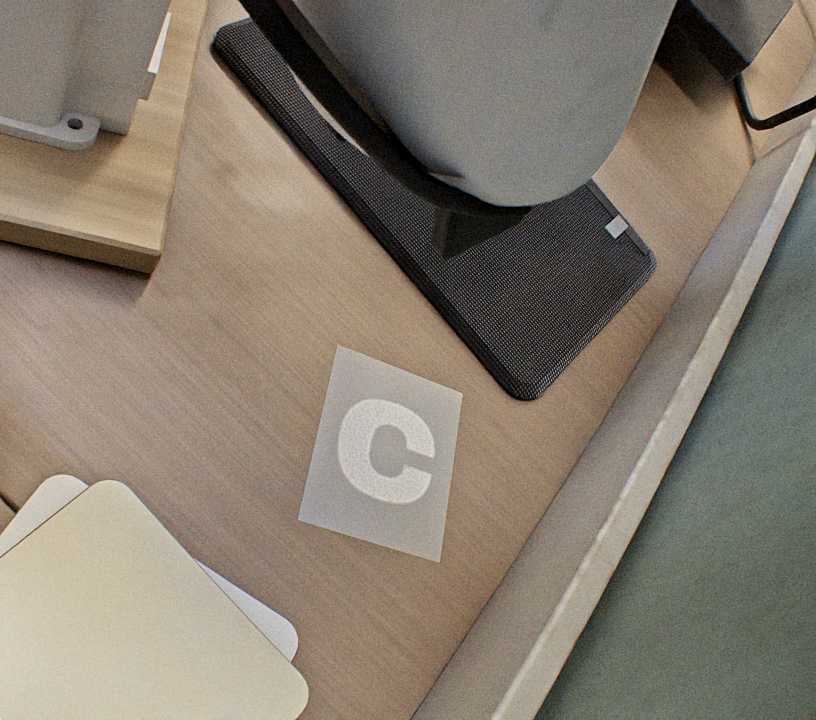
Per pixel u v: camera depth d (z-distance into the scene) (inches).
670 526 10.06
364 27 3.94
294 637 9.48
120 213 10.08
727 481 9.80
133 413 9.79
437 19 3.63
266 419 10.62
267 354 11.02
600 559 9.84
